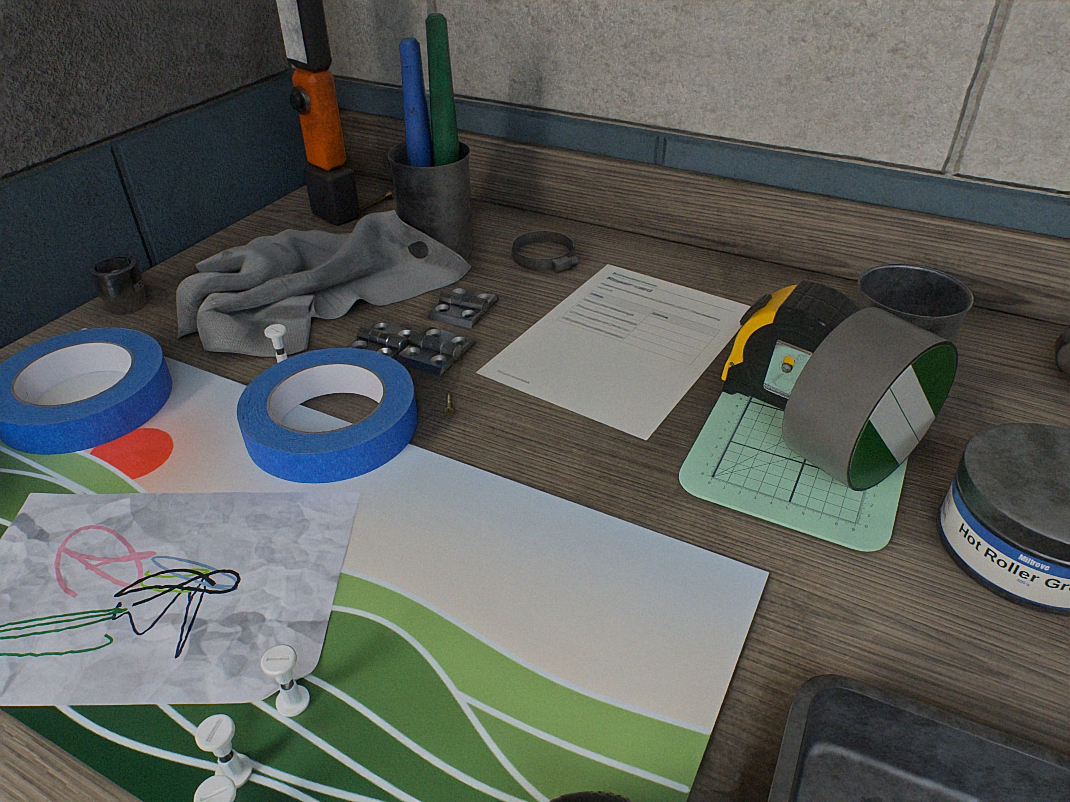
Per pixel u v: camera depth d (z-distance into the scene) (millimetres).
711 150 739
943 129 641
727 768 367
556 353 635
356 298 683
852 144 679
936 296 634
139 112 756
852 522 485
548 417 572
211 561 463
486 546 472
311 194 820
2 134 652
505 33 769
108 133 734
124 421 549
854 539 474
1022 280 658
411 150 707
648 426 563
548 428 562
